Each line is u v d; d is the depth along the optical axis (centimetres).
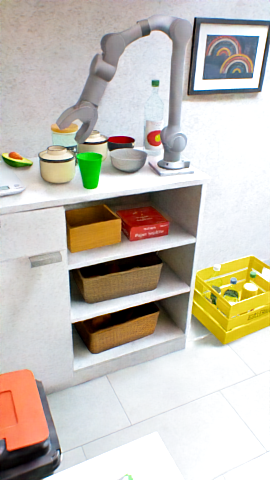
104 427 152.8
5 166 149.4
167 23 128.8
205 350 190.3
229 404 164.1
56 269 136.3
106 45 122.8
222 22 167.0
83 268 177.4
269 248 249.0
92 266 178.8
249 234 235.3
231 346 193.3
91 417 156.4
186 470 139.5
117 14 149.7
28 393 104.7
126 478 85.9
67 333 151.1
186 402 164.2
